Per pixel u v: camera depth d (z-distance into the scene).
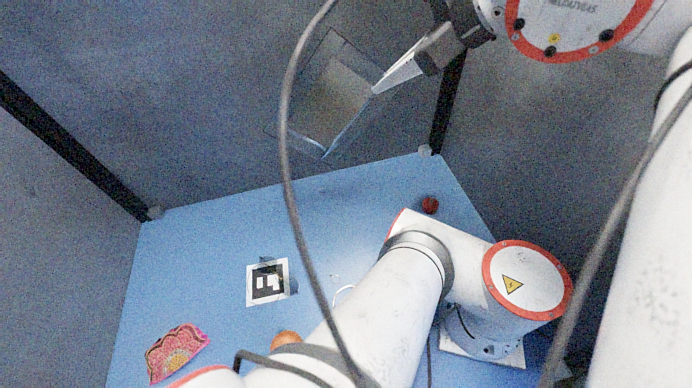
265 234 0.736
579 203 0.440
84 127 0.574
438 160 0.852
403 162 0.856
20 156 0.497
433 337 0.569
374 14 0.544
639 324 0.116
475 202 0.734
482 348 0.502
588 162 0.411
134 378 0.559
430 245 0.401
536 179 0.514
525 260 0.416
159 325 0.616
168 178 0.723
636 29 0.185
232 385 0.149
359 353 0.196
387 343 0.215
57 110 0.537
